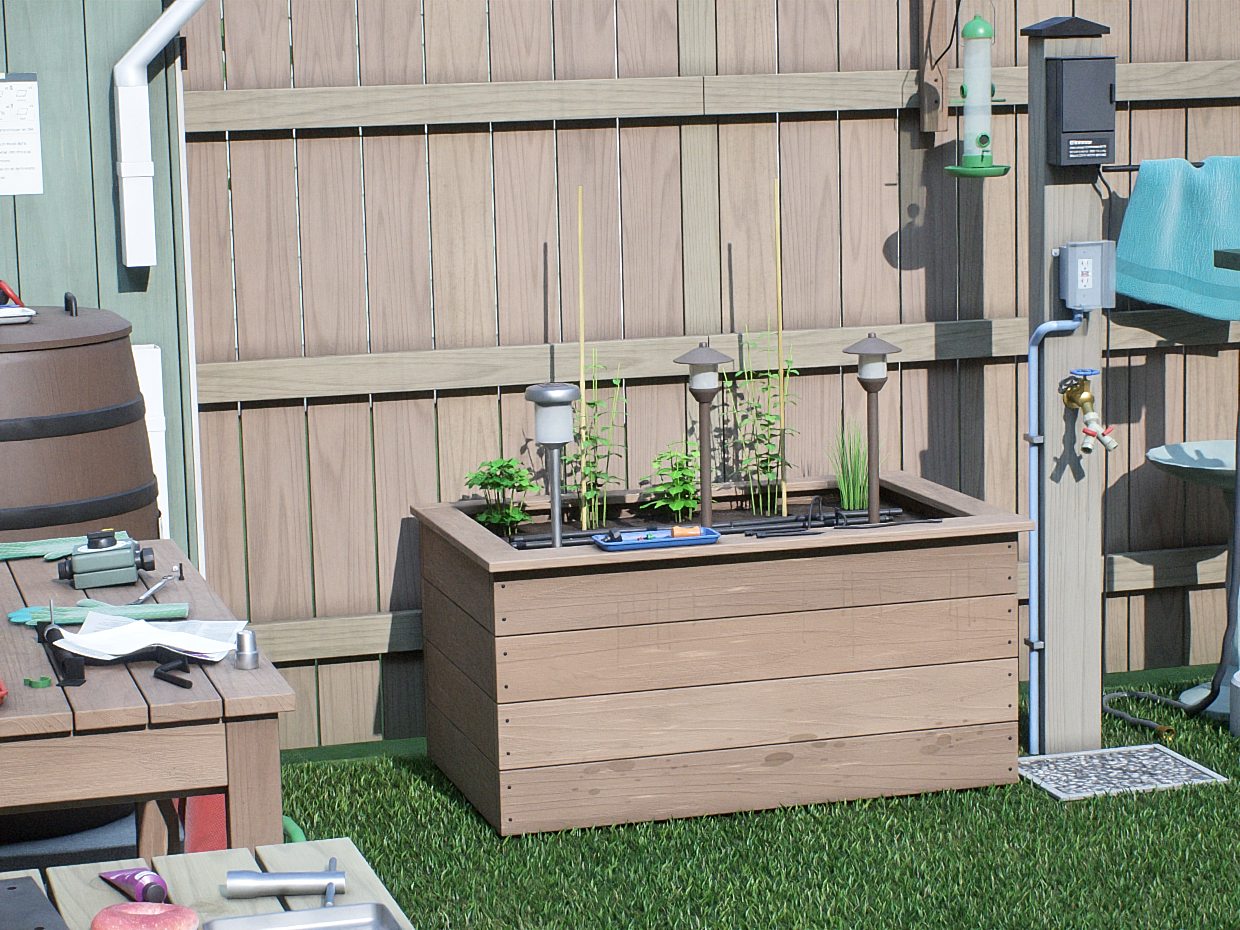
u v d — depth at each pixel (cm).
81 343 462.1
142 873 274.6
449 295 656.5
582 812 599.8
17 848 463.6
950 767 622.0
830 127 676.4
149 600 406.8
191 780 348.3
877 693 614.8
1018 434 700.9
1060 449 644.6
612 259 666.1
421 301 654.9
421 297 654.8
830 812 612.9
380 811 622.2
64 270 521.0
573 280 664.1
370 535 659.2
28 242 518.6
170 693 349.2
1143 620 717.6
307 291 647.3
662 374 669.1
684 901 548.0
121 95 511.1
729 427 679.9
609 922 538.1
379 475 657.9
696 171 668.6
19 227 517.7
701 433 608.5
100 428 464.6
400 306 653.7
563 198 660.8
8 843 466.6
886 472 683.7
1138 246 686.0
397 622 659.7
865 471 691.1
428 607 651.3
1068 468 645.8
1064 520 647.3
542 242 660.8
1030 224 643.0
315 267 647.0
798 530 607.4
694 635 601.3
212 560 649.7
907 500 669.2
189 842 442.9
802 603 607.0
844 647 611.1
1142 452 711.0
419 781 639.2
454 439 661.6
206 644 376.0
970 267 691.3
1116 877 562.1
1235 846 579.4
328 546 656.8
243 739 349.3
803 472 686.6
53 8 514.0
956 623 617.6
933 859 572.9
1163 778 630.7
